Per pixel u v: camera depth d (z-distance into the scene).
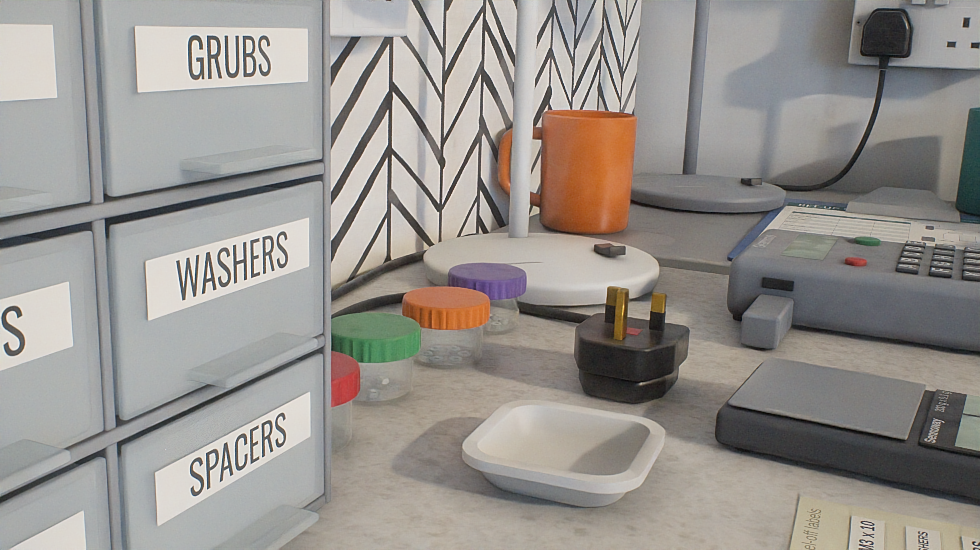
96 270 0.255
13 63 0.223
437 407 0.463
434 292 0.531
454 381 0.497
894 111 1.119
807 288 0.590
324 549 0.336
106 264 0.258
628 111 1.222
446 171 0.812
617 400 0.475
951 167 1.107
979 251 0.629
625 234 0.861
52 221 0.239
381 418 0.448
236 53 0.289
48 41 0.230
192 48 0.273
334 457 0.406
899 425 0.403
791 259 0.601
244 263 0.305
